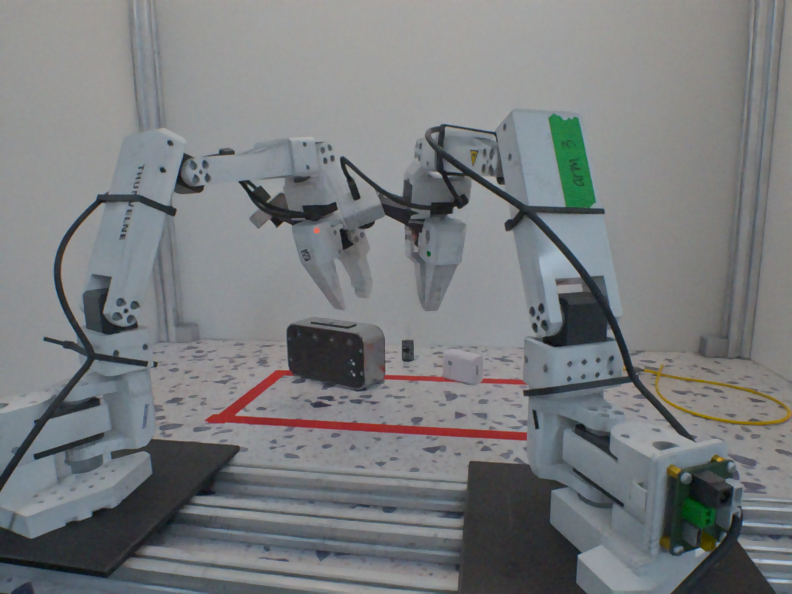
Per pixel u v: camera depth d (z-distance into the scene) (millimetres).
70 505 321
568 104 743
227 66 819
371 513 341
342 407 583
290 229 850
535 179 311
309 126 814
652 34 707
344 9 772
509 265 800
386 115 790
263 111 822
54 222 671
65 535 310
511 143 319
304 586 274
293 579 280
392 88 781
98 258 372
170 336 892
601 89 731
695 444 241
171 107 847
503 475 375
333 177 494
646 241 758
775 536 337
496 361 748
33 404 324
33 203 639
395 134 793
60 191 680
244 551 335
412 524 332
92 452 359
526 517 323
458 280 818
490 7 737
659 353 772
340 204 469
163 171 369
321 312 868
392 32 766
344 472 397
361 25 772
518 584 264
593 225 317
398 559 325
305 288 865
